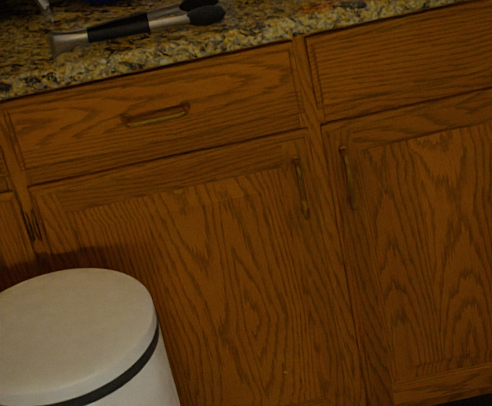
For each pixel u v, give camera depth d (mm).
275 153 2058
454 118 2061
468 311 2255
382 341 2266
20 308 1969
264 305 2202
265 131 2059
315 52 1979
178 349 2229
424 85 2033
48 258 2133
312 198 2107
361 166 2093
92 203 2068
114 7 2093
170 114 1968
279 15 1944
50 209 2065
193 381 2266
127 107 1991
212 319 2205
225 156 2051
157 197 2084
